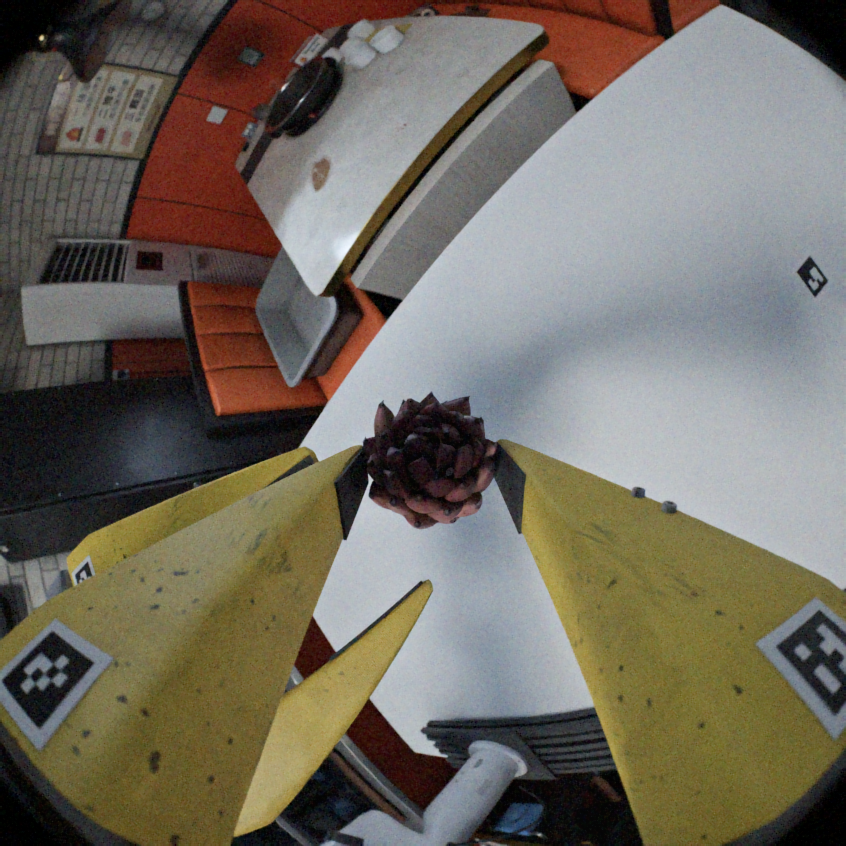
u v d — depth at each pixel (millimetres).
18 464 382
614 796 624
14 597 325
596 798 676
